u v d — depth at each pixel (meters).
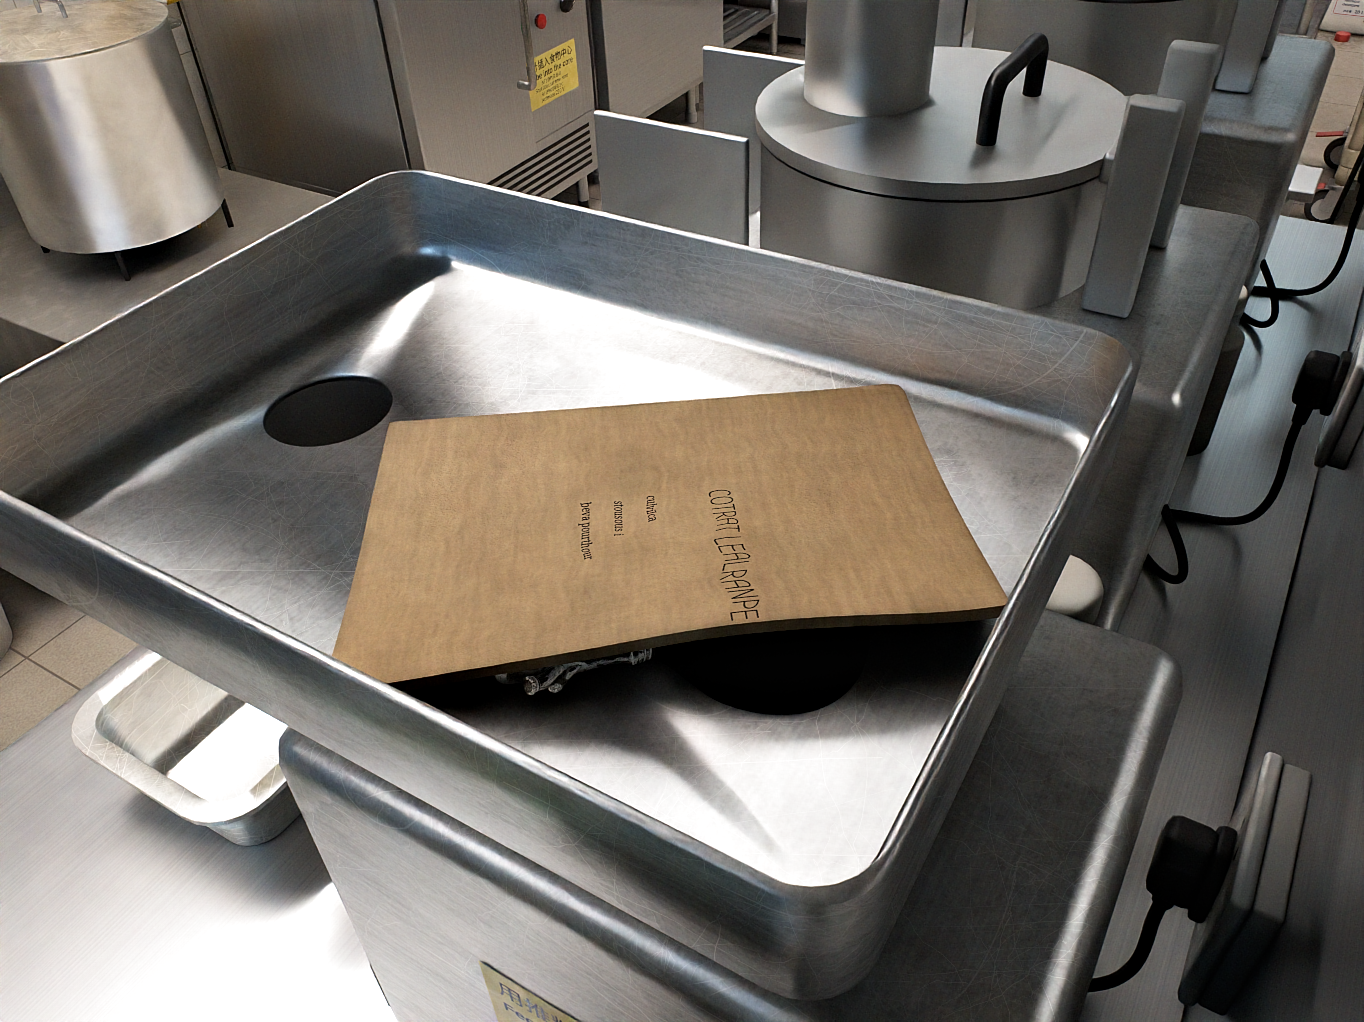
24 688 1.927
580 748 0.316
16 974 0.626
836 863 0.285
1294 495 0.905
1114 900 0.360
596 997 0.380
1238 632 0.791
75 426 0.424
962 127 0.666
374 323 0.507
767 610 0.324
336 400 0.484
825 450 0.411
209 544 0.391
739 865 0.234
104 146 2.071
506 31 2.656
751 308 0.468
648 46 3.306
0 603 1.986
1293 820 0.456
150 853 0.684
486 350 0.485
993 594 0.330
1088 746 0.393
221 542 0.392
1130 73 0.918
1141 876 0.647
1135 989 0.595
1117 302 0.649
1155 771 0.398
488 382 0.465
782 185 0.673
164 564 0.384
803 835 0.291
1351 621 0.516
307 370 0.478
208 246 2.345
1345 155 2.939
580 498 0.395
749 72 0.830
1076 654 0.427
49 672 1.954
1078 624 0.440
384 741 0.292
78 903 0.659
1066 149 0.635
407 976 0.493
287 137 2.759
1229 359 0.888
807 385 0.454
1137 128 0.586
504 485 0.404
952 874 0.357
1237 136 0.879
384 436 0.438
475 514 0.392
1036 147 0.639
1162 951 0.611
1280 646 0.761
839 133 0.666
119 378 0.434
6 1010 0.610
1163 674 0.420
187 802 0.635
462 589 0.357
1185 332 0.640
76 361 0.416
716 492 0.391
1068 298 0.675
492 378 0.468
